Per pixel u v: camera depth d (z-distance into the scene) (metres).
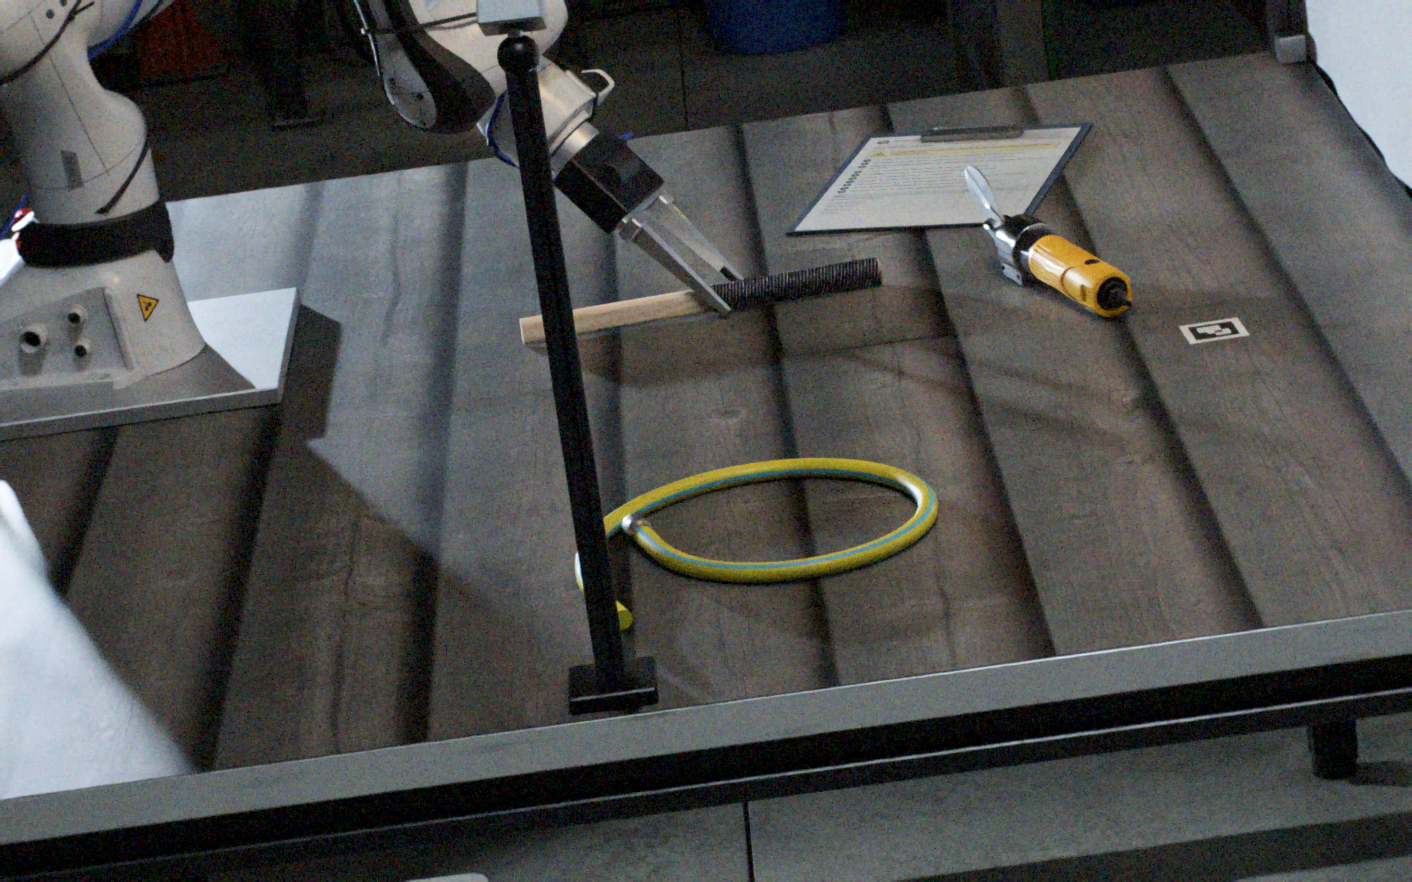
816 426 3.274
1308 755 4.448
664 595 2.971
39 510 3.331
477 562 3.085
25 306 3.568
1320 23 4.063
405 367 3.561
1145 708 2.797
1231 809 4.346
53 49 3.469
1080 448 3.146
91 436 3.495
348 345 3.643
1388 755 4.421
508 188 4.065
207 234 4.051
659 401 3.384
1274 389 3.214
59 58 3.476
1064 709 2.794
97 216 3.545
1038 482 3.088
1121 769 4.477
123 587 3.135
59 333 3.570
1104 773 4.473
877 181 3.902
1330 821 4.287
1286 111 3.957
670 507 3.143
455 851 4.504
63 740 2.861
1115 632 2.795
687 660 2.849
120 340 3.561
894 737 2.796
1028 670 2.773
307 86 7.928
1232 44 7.311
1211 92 4.057
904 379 3.355
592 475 2.748
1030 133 3.990
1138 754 4.508
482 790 2.798
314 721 2.833
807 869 4.344
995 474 3.117
